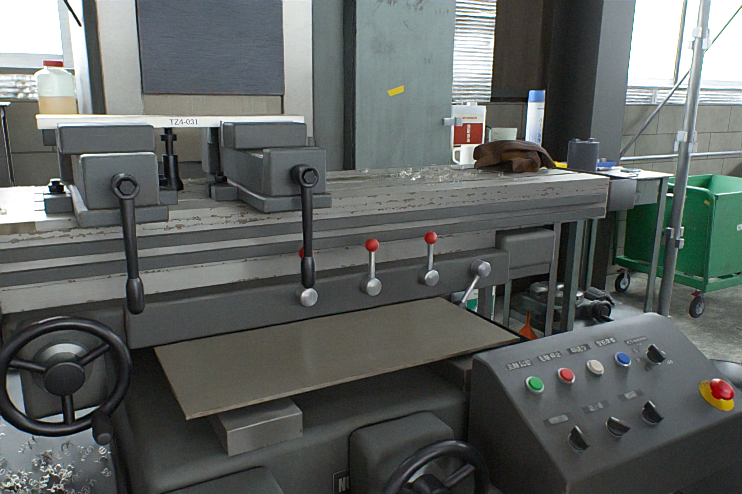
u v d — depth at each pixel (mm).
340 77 1925
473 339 1132
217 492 809
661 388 1029
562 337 1080
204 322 1114
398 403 1008
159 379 1080
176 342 1140
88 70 1571
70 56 2444
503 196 1482
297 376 974
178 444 882
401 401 1014
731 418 1020
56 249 1012
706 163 4541
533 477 902
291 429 892
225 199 1205
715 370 1100
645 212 3679
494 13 3321
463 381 1044
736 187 3969
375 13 1855
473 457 884
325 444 928
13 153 2370
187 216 1120
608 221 3590
